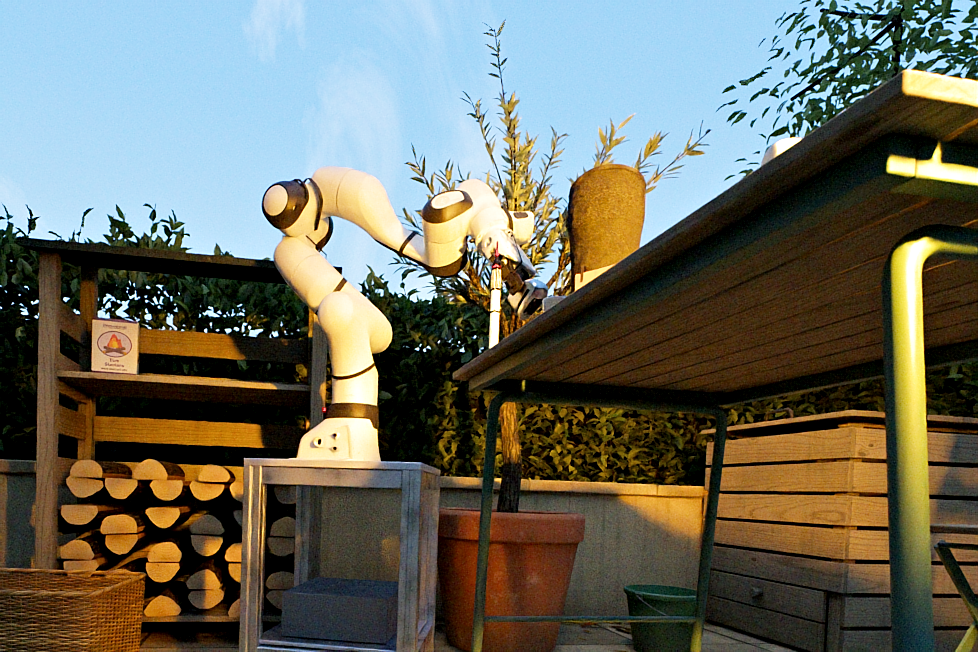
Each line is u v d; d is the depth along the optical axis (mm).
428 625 1634
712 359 972
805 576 2052
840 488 1932
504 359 1000
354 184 1426
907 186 381
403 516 1286
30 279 2855
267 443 2249
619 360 995
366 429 1456
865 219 479
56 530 1827
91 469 1829
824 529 1985
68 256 1883
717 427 1235
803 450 2074
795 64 4831
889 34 4926
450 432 2812
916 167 370
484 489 1172
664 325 788
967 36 3766
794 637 2088
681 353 942
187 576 2264
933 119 353
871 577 1934
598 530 2520
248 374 2700
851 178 390
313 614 1395
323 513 2335
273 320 2671
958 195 390
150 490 2065
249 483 1346
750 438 2311
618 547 2537
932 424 2026
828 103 4689
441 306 2967
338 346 1424
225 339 2211
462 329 2844
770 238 462
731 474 2404
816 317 732
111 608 1486
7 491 2153
